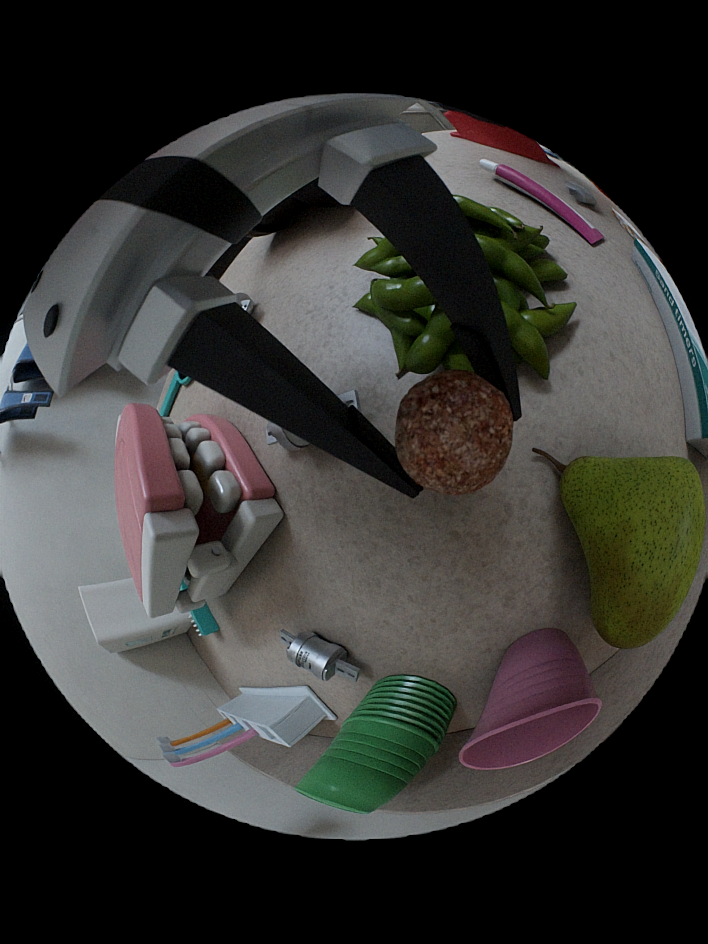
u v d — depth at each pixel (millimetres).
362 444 58
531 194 52
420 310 111
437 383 52
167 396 275
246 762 106
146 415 121
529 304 88
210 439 173
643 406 56
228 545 157
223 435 170
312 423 51
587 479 61
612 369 67
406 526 126
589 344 73
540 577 90
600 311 63
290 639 149
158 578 107
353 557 141
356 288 138
